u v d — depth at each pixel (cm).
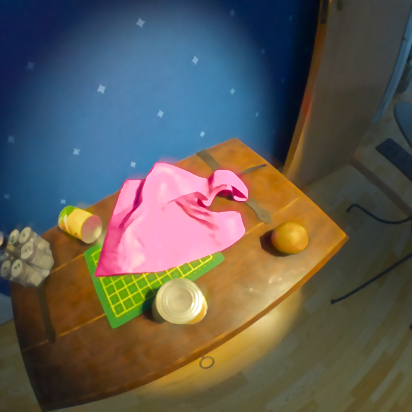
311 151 88.5
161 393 57.8
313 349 64.9
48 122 35.4
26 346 28.6
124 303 37.4
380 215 101.0
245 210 50.3
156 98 48.4
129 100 44.5
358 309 71.7
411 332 55.9
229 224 42.9
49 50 24.3
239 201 52.1
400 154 135.1
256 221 48.2
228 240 42.8
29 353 27.6
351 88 64.1
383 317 66.0
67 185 50.2
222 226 42.8
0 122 26.6
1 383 42.2
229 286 39.2
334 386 52.0
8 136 30.1
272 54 55.1
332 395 49.4
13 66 21.1
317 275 84.9
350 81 60.4
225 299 37.7
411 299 66.7
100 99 39.9
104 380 27.1
